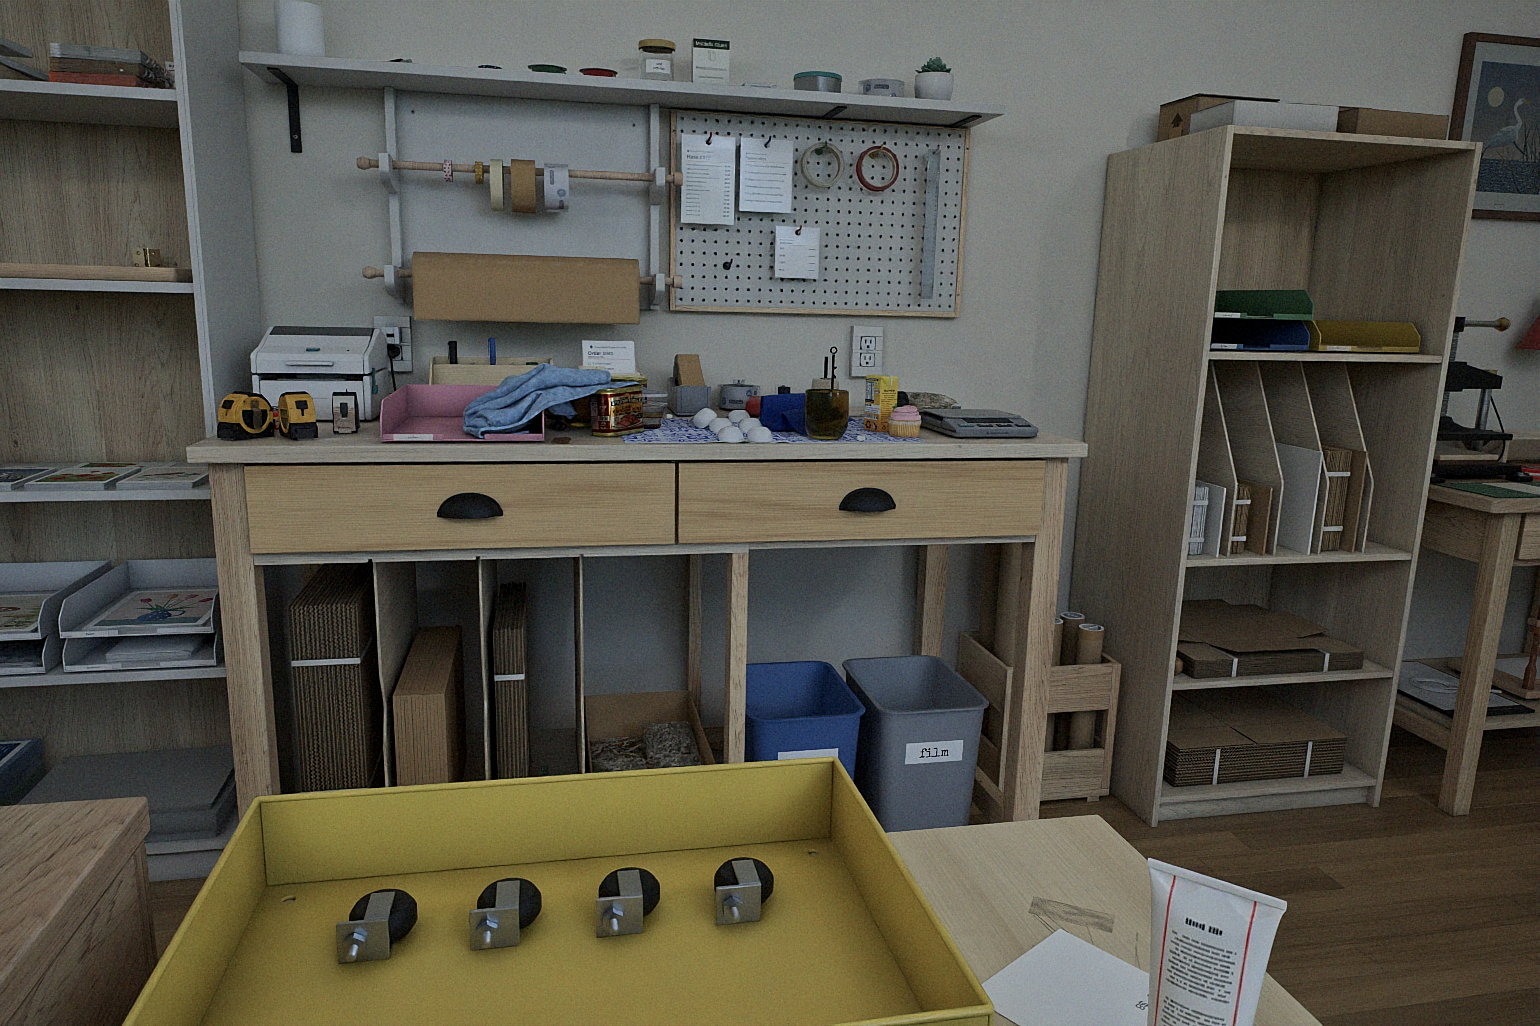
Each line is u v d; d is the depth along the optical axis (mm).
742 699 1880
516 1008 616
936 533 1873
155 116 1904
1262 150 2243
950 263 2420
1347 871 2173
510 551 1739
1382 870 2181
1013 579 2384
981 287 2472
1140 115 2467
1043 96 2408
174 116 1898
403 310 2213
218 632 1959
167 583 2203
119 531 2170
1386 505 2404
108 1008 634
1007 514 1895
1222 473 2265
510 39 2149
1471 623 2367
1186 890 475
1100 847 824
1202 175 2111
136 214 2058
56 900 579
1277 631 2519
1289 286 2625
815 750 2013
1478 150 2158
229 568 1649
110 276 1799
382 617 1794
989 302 2484
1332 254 2555
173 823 1991
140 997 515
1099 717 2550
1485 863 2220
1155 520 2298
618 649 2467
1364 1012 1734
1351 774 2472
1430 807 2468
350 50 2091
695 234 2285
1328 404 2418
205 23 1833
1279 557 2264
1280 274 2613
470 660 2398
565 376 1758
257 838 715
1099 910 737
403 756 1833
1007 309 2497
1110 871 789
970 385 2517
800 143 2292
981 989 537
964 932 707
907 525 1858
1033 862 799
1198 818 2385
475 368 2097
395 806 742
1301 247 2610
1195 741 2400
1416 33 2573
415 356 2237
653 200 2181
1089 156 2461
